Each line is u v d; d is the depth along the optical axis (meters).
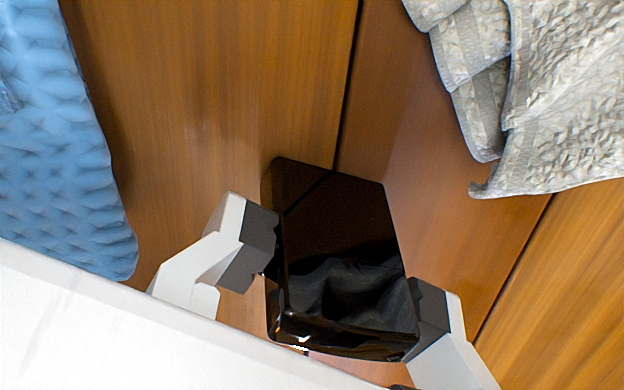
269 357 0.113
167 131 0.165
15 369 0.090
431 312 0.159
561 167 0.139
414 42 0.149
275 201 0.161
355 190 0.176
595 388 0.289
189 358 0.105
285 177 0.168
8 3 0.107
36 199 0.139
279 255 0.149
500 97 0.151
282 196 0.162
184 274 0.125
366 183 0.180
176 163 0.173
